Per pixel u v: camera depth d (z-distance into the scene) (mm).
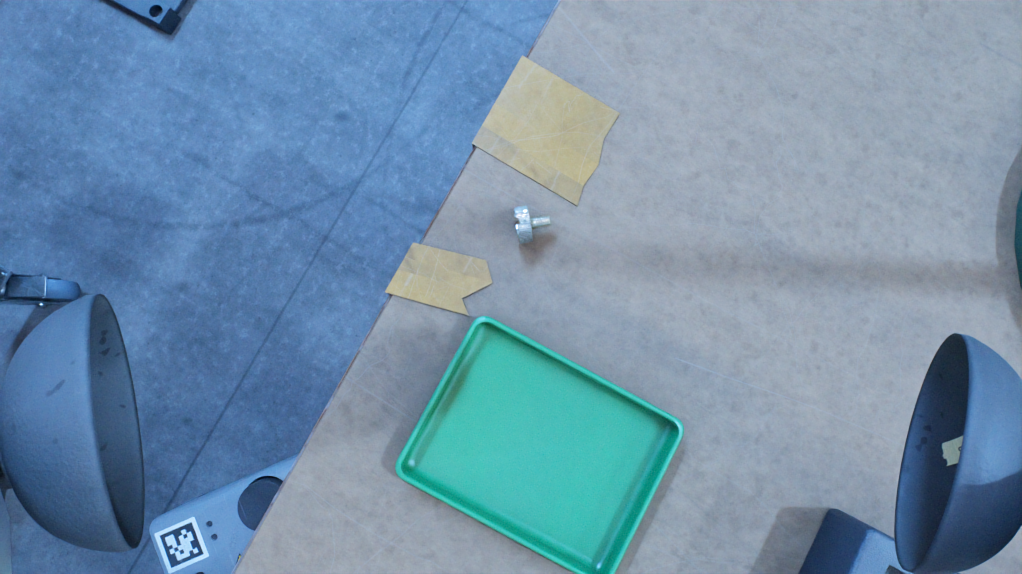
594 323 246
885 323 252
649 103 257
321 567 232
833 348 250
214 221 988
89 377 72
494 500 235
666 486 241
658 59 259
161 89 1007
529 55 257
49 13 1012
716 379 246
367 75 1026
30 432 70
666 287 249
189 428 953
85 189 984
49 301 950
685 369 246
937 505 101
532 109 254
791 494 243
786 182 256
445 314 244
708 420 244
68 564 923
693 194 254
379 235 998
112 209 983
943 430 105
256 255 986
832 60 263
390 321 243
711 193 254
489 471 236
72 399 70
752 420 245
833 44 264
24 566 920
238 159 1001
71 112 996
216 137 1003
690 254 251
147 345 963
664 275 250
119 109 1001
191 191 992
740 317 249
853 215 256
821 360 249
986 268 256
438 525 235
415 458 235
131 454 102
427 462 235
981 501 74
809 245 254
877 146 260
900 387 249
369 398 239
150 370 959
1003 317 254
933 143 261
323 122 1014
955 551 78
